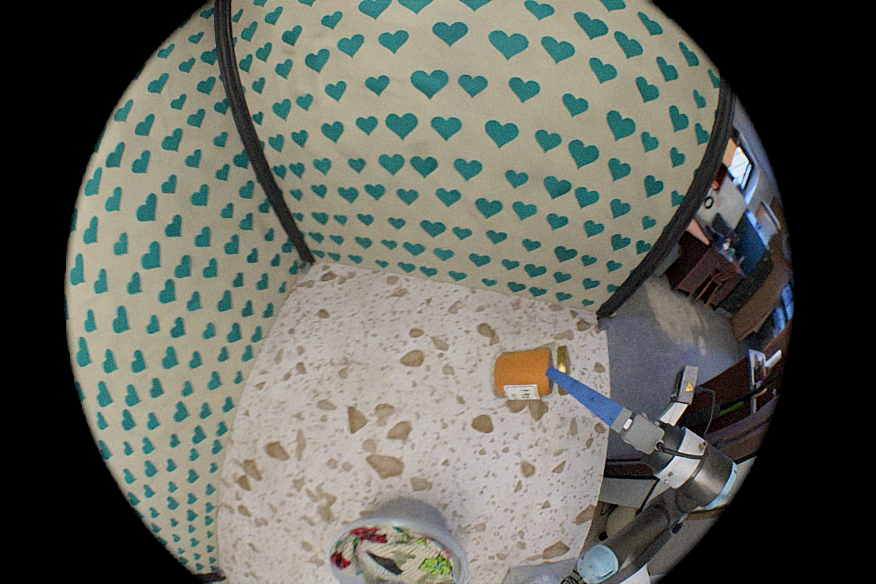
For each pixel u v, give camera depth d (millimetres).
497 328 548
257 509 267
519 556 228
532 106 228
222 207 329
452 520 305
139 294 155
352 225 526
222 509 225
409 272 630
